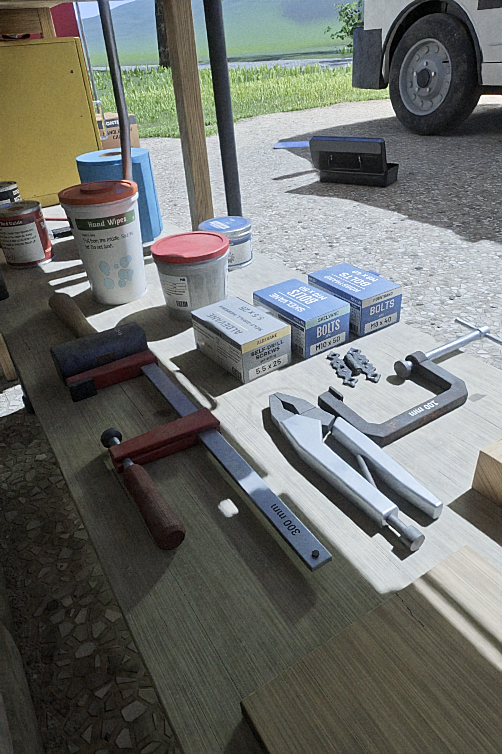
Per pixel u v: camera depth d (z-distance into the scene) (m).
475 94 3.069
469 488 0.452
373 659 0.316
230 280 0.893
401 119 3.456
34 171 1.513
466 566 0.366
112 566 0.409
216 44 0.891
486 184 2.234
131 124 3.416
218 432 0.519
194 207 1.179
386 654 0.318
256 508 0.449
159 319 0.782
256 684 0.326
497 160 2.615
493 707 0.289
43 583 0.679
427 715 0.288
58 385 0.643
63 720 0.537
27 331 0.778
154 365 0.640
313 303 0.663
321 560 0.383
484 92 3.362
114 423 0.568
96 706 0.546
